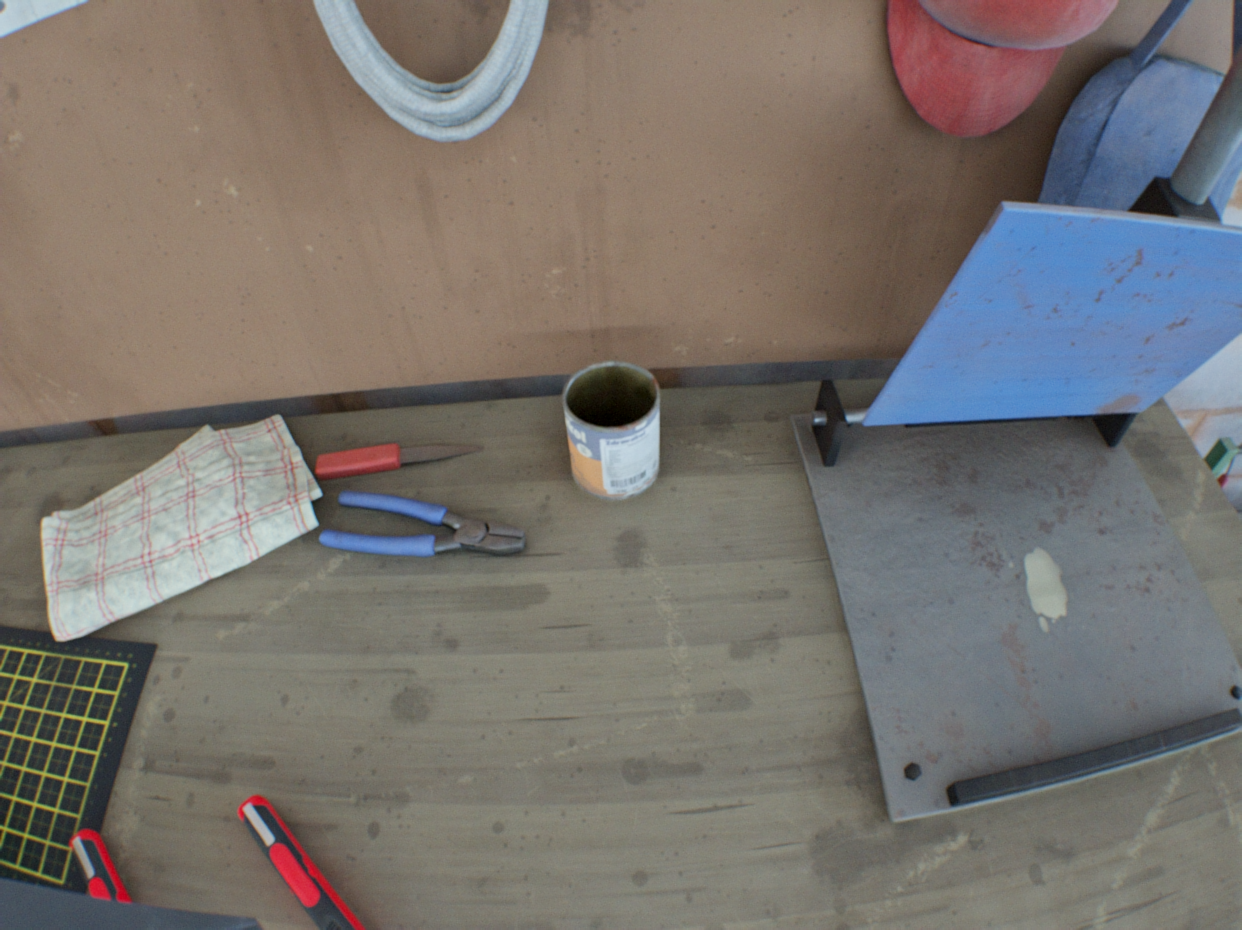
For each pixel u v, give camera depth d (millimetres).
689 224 513
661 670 464
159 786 404
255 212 472
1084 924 328
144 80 377
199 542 511
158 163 427
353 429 621
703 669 463
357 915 359
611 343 601
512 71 372
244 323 551
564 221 505
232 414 731
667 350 611
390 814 401
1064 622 458
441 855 385
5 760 402
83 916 98
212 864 372
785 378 743
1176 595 462
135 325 537
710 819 397
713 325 591
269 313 546
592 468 536
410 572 520
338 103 416
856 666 454
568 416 513
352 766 421
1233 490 991
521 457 592
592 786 413
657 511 551
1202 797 365
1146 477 552
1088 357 415
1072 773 371
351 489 575
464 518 538
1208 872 331
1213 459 711
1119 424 546
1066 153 424
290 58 386
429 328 575
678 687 455
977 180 483
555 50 404
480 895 369
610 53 408
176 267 499
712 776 415
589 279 548
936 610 473
